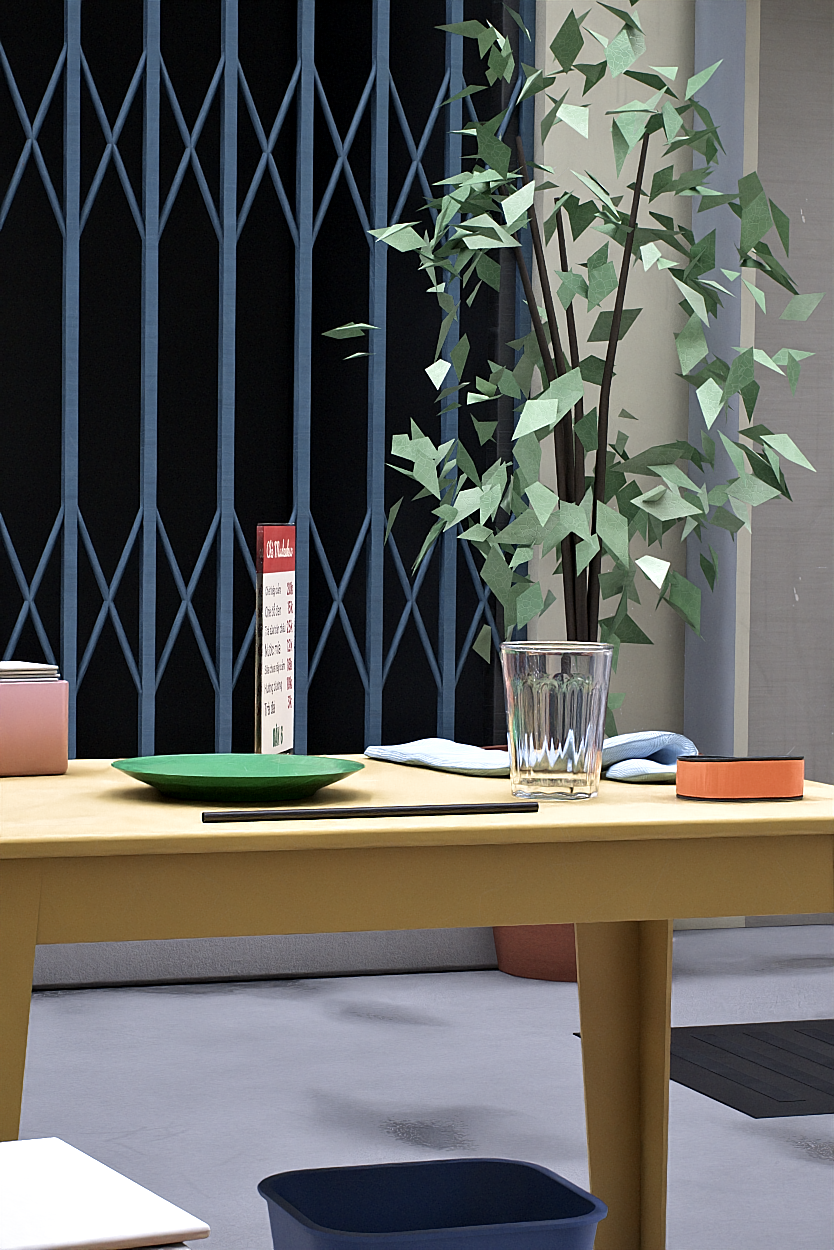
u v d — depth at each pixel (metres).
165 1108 2.979
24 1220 0.396
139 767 1.705
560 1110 2.992
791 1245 2.450
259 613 1.819
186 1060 3.240
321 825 1.528
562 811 1.616
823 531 4.358
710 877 1.615
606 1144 2.048
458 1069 3.206
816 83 4.323
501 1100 3.039
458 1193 1.873
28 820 1.536
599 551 3.910
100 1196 0.410
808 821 1.615
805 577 4.351
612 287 3.723
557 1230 1.721
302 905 1.534
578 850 1.587
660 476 3.875
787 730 4.352
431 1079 3.147
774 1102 3.037
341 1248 1.689
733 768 1.675
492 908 1.571
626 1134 2.053
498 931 3.878
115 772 1.824
